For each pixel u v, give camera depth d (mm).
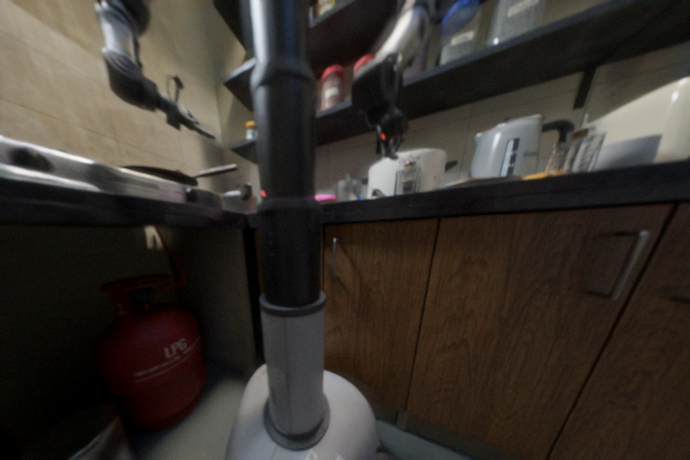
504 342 410
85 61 637
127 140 760
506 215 359
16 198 232
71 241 639
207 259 795
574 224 323
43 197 251
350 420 417
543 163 610
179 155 963
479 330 426
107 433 414
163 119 879
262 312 341
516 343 401
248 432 399
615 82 515
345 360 625
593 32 425
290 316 299
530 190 322
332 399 472
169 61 884
